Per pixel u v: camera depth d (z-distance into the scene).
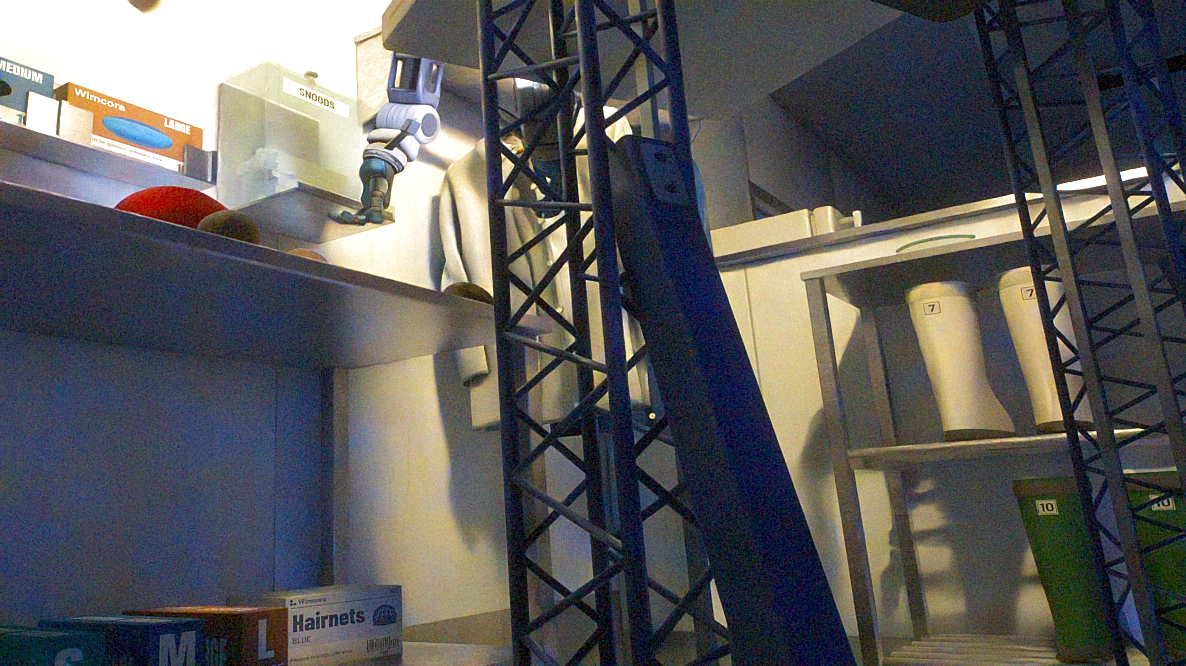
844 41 0.998
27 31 1.378
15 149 1.311
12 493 1.224
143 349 1.424
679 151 0.478
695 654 2.209
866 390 2.100
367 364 1.648
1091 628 1.498
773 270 2.280
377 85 1.911
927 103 4.408
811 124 4.587
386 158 1.340
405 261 1.960
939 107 4.459
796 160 4.390
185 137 1.475
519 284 0.542
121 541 1.332
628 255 0.442
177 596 1.384
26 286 1.046
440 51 0.979
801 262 2.243
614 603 2.330
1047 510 1.542
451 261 1.919
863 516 2.055
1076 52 0.786
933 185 5.556
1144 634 0.706
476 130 2.278
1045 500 1.546
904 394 2.052
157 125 1.437
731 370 0.399
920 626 1.900
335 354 1.539
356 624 1.301
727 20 0.944
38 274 1.002
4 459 1.225
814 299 1.795
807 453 2.150
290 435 1.617
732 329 0.413
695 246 0.432
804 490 2.139
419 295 1.208
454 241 1.930
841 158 5.054
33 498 1.244
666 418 0.429
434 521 1.866
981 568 1.904
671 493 0.466
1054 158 0.856
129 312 1.189
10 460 1.231
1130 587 0.751
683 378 0.398
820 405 2.153
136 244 0.916
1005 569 1.879
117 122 1.374
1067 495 1.538
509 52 0.987
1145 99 4.475
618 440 0.413
